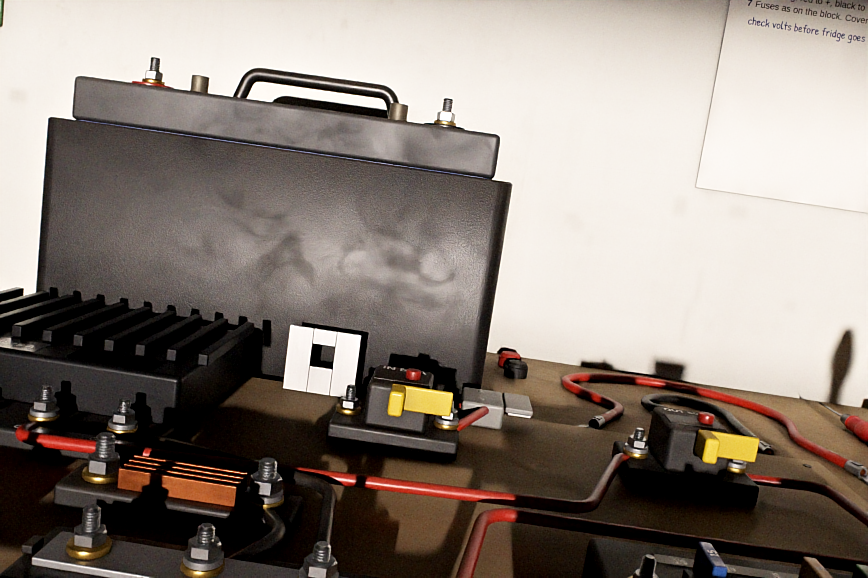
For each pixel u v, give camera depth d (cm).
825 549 38.5
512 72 74.0
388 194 53.7
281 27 74.3
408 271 54.4
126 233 54.8
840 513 43.7
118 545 27.0
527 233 76.1
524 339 77.6
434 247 54.1
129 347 43.5
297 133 54.7
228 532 31.5
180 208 54.4
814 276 75.6
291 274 54.7
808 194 74.2
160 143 53.8
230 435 42.3
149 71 58.0
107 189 54.4
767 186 74.2
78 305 48.6
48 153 54.4
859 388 76.9
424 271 54.3
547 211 75.7
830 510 44.0
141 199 54.4
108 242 54.9
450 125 56.8
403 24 73.8
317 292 54.8
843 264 75.3
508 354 72.0
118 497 31.5
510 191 54.0
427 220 53.8
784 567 30.8
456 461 43.4
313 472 35.5
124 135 53.8
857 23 71.8
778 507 43.3
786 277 75.7
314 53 74.5
